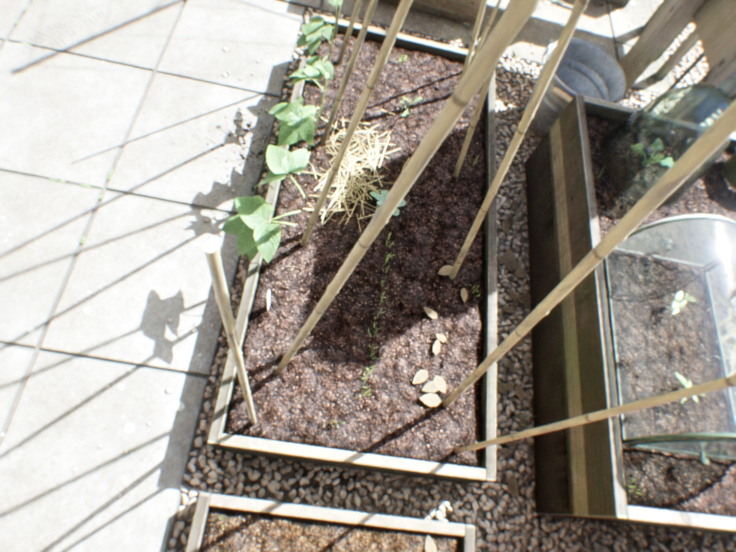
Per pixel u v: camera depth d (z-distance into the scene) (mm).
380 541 1012
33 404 1068
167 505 1036
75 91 1427
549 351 1245
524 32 1922
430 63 1557
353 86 1455
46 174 1303
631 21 2093
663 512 901
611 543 1172
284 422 1032
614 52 1977
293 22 1708
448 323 1187
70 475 1025
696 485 975
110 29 1549
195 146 1423
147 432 1088
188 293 1237
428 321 1182
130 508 1021
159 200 1338
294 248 1201
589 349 1072
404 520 1019
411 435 1063
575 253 1205
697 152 313
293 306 1136
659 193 353
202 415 1126
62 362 1116
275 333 1104
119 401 1104
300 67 1413
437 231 1296
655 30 1615
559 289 517
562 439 1111
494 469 1037
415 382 1105
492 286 1224
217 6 1676
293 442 1021
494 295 1214
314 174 1302
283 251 1193
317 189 1280
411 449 1053
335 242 1227
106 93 1444
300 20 1721
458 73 1570
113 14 1577
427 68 1548
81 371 1115
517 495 1178
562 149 1372
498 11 1949
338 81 1455
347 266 554
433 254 1263
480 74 296
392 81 1495
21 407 1061
